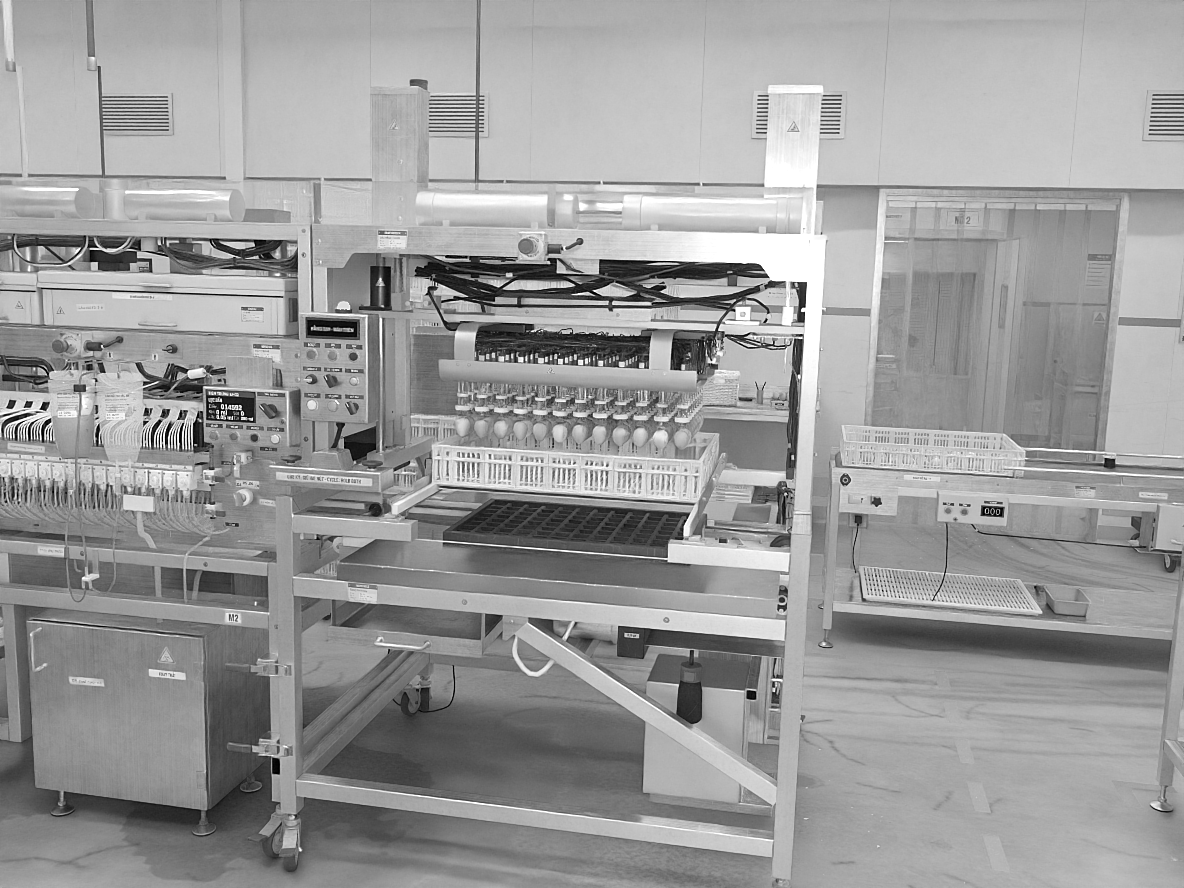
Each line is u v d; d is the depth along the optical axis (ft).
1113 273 23.738
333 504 12.828
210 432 10.428
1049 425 39.032
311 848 10.855
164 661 10.701
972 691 15.478
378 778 12.365
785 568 9.156
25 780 12.083
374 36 25.157
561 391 10.582
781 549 9.235
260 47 25.732
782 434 25.614
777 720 12.596
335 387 10.265
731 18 23.562
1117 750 13.663
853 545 18.992
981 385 35.099
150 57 26.309
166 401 11.203
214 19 25.855
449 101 24.992
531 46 24.487
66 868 10.379
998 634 17.995
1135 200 23.414
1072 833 11.577
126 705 10.862
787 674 9.284
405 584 9.860
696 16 23.698
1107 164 22.524
